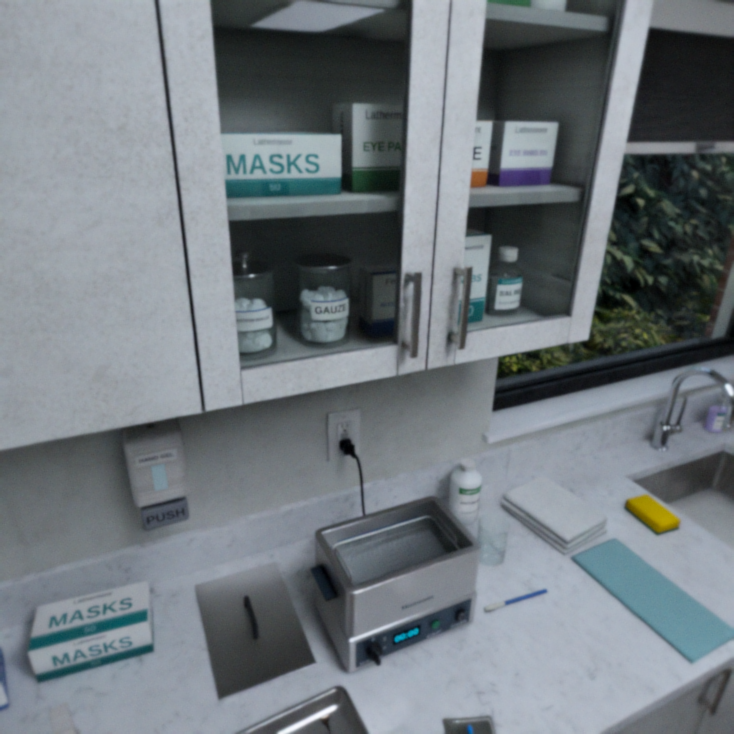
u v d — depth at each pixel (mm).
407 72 684
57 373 635
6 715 911
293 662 1001
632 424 1692
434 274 804
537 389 1602
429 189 749
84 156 567
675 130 1367
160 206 615
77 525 1069
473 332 879
